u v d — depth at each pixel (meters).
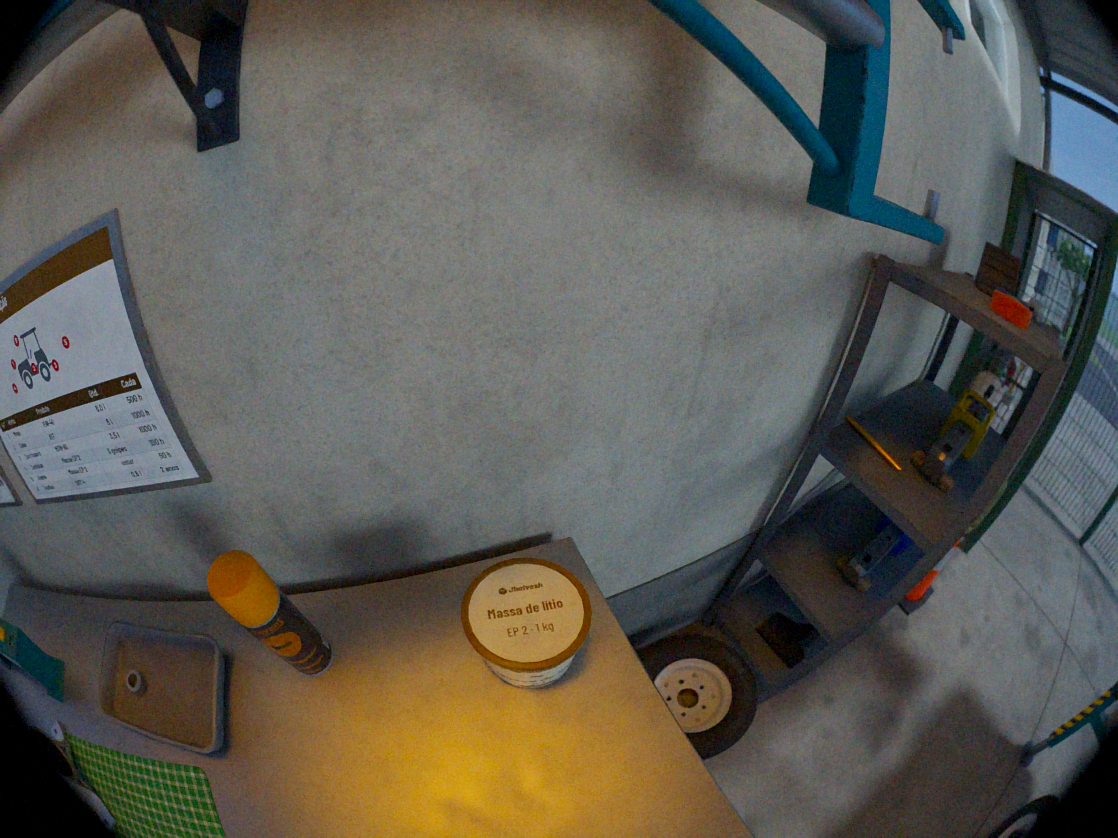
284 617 0.291
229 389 0.292
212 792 0.133
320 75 0.201
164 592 0.348
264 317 0.279
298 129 0.217
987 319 0.385
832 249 0.518
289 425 0.338
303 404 0.335
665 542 0.768
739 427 0.648
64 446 0.188
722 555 0.951
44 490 0.173
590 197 0.346
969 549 1.304
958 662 0.844
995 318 0.387
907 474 0.661
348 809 0.201
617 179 0.346
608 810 0.247
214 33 0.126
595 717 0.348
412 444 0.410
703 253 0.429
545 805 0.251
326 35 0.183
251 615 0.251
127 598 0.313
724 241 0.431
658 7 0.161
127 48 0.081
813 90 0.357
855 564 0.821
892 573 0.850
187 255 0.219
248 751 0.213
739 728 0.743
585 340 0.429
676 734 0.326
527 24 0.238
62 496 0.197
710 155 0.365
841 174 0.266
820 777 0.659
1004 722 0.456
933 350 1.012
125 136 0.131
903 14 0.310
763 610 1.164
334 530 0.426
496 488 0.494
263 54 0.167
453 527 0.502
